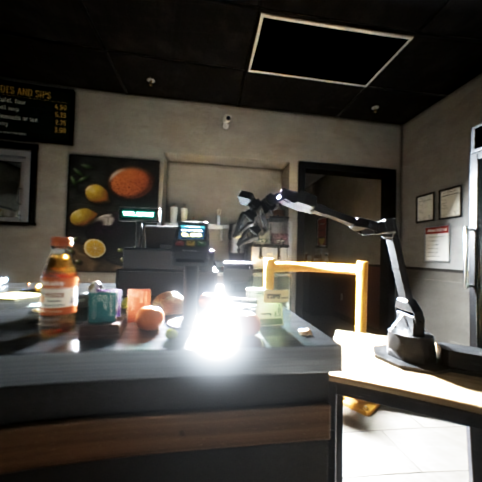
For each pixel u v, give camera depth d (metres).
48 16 1.969
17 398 0.496
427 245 2.902
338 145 3.216
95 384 0.516
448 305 2.644
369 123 3.286
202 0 1.779
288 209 3.112
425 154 2.976
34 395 0.500
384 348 0.892
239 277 1.288
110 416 0.512
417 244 3.048
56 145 2.735
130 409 0.525
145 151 2.870
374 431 1.679
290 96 2.810
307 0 1.764
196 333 0.597
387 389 0.646
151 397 0.531
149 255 1.105
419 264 3.012
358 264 1.983
